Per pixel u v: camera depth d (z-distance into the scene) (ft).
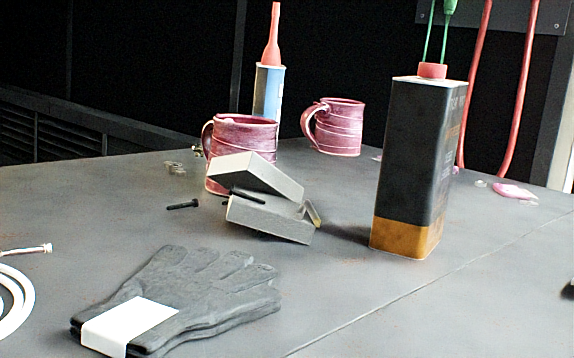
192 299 1.604
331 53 5.945
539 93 4.743
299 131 6.312
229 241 2.222
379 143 5.716
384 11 5.523
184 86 7.369
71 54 8.848
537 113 4.769
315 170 3.512
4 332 1.423
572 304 1.989
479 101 5.055
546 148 4.750
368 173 3.583
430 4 5.215
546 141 4.744
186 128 7.433
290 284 1.906
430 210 2.204
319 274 2.009
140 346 1.385
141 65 7.850
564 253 2.502
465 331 1.718
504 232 2.703
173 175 3.060
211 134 3.029
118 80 8.202
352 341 1.592
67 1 8.751
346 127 3.935
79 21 8.628
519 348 1.653
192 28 7.161
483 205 3.133
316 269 2.049
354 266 2.112
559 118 4.663
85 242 2.065
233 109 6.876
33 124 9.195
